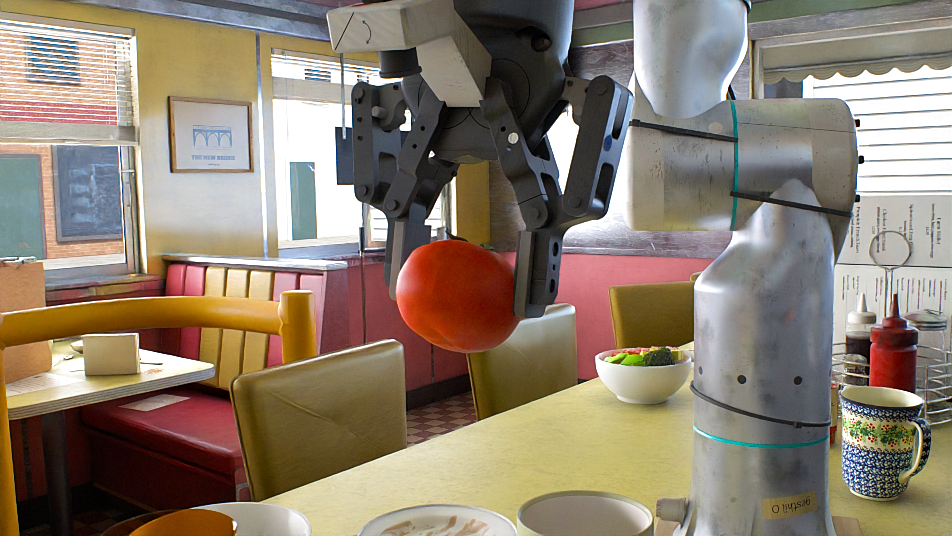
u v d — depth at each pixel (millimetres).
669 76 723
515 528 821
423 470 1059
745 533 720
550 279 358
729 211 716
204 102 3745
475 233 5366
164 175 3620
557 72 352
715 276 735
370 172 396
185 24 3664
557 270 364
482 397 1938
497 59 364
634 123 715
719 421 733
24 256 3095
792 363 702
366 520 898
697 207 719
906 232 1232
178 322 2061
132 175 3550
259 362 3171
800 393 706
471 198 5318
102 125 3405
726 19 719
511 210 5363
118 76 3494
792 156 686
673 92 721
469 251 357
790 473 711
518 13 343
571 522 631
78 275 3391
